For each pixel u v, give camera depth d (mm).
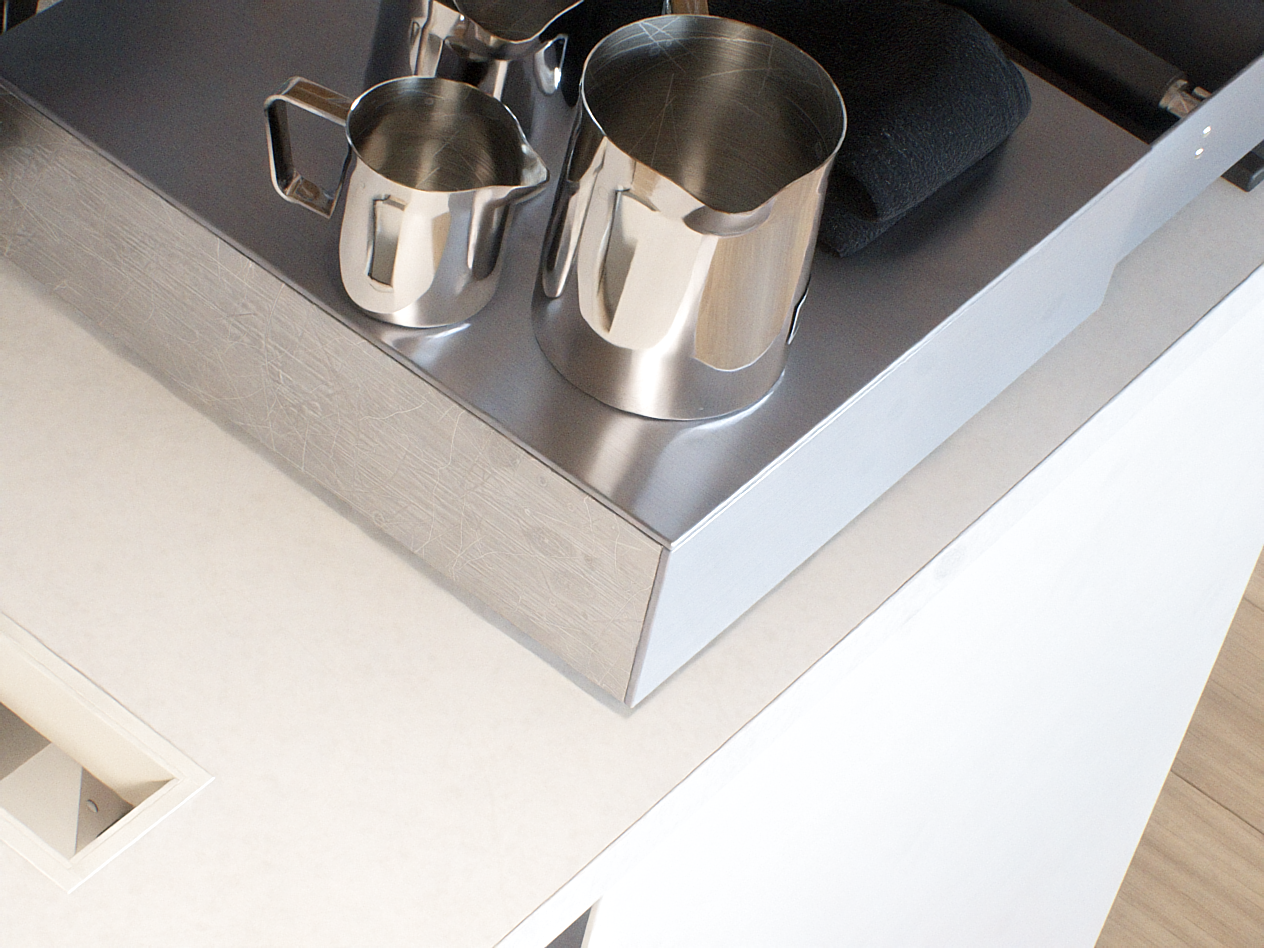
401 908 1275
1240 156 1597
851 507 1405
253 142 1379
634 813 1321
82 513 1378
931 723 1569
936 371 1396
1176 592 1807
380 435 1343
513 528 1321
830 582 1416
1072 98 1478
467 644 1364
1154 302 1561
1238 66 1602
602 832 1313
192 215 1349
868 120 1381
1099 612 1701
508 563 1333
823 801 1500
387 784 1312
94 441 1405
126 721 1310
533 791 1321
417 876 1285
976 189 1428
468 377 1310
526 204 1379
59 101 1377
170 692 1325
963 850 1748
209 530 1382
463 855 1295
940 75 1404
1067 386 1515
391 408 1331
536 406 1305
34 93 1378
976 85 1406
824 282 1376
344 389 1343
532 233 1368
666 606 1299
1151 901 2516
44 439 1401
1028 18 1549
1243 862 2553
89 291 1415
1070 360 1527
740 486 1294
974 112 1401
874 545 1434
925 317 1371
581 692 1357
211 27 1421
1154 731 1949
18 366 1426
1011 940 1954
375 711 1334
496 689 1351
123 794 1326
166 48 1408
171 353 1401
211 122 1383
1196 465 1695
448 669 1354
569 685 1358
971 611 1520
